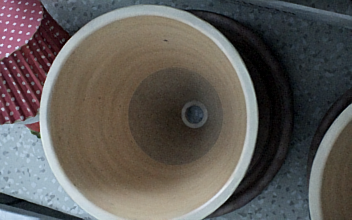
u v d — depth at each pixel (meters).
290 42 0.374
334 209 0.285
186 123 0.382
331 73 0.369
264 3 0.325
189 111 0.389
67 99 0.314
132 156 0.339
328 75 0.369
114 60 0.323
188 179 0.323
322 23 0.370
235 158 0.291
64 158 0.309
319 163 0.275
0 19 0.360
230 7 0.382
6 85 0.348
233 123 0.310
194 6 0.387
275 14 0.376
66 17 0.408
